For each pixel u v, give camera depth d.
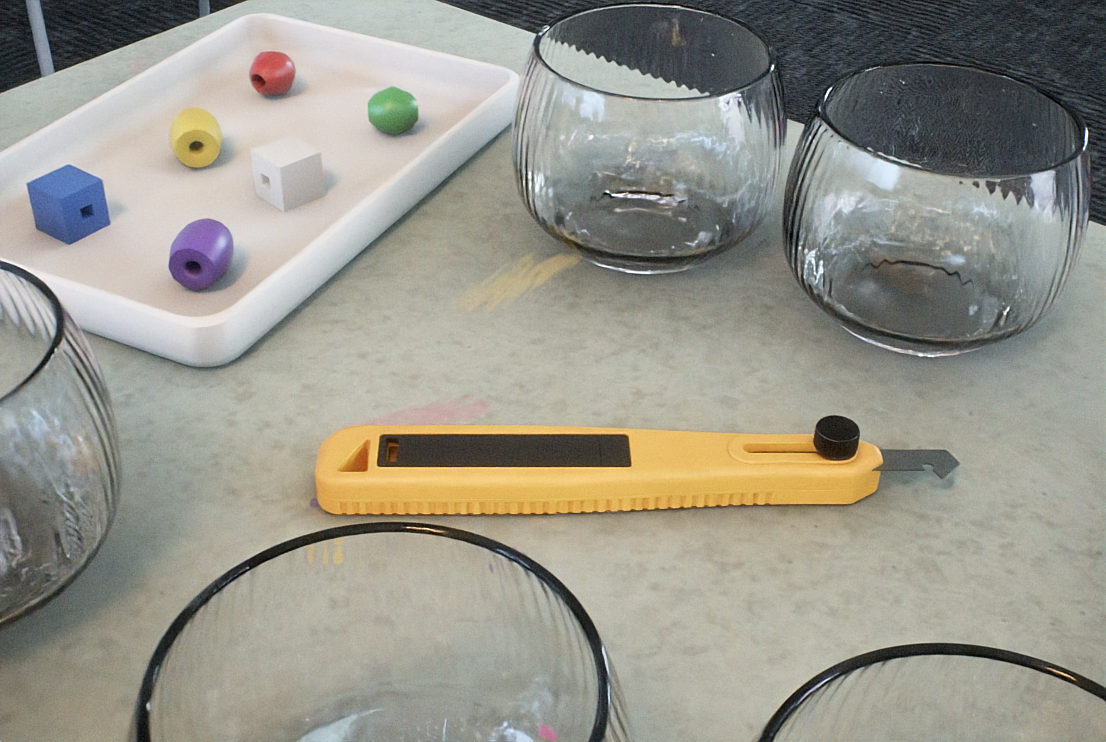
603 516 0.392
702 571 0.375
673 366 0.451
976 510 0.398
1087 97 2.229
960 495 0.403
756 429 0.425
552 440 0.397
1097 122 2.156
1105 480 0.410
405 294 0.481
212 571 0.371
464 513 0.389
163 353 0.442
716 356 0.456
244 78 0.608
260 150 0.516
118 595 0.363
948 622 0.362
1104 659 0.353
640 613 0.362
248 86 0.602
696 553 0.381
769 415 0.431
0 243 0.493
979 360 0.458
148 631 0.353
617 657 0.350
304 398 0.432
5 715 0.330
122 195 0.523
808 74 2.273
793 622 0.361
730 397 0.438
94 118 0.551
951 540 0.388
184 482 0.399
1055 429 0.429
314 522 0.387
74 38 2.314
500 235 0.514
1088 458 0.418
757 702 0.339
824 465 0.391
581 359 0.453
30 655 0.346
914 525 0.392
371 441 0.394
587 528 0.388
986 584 0.374
